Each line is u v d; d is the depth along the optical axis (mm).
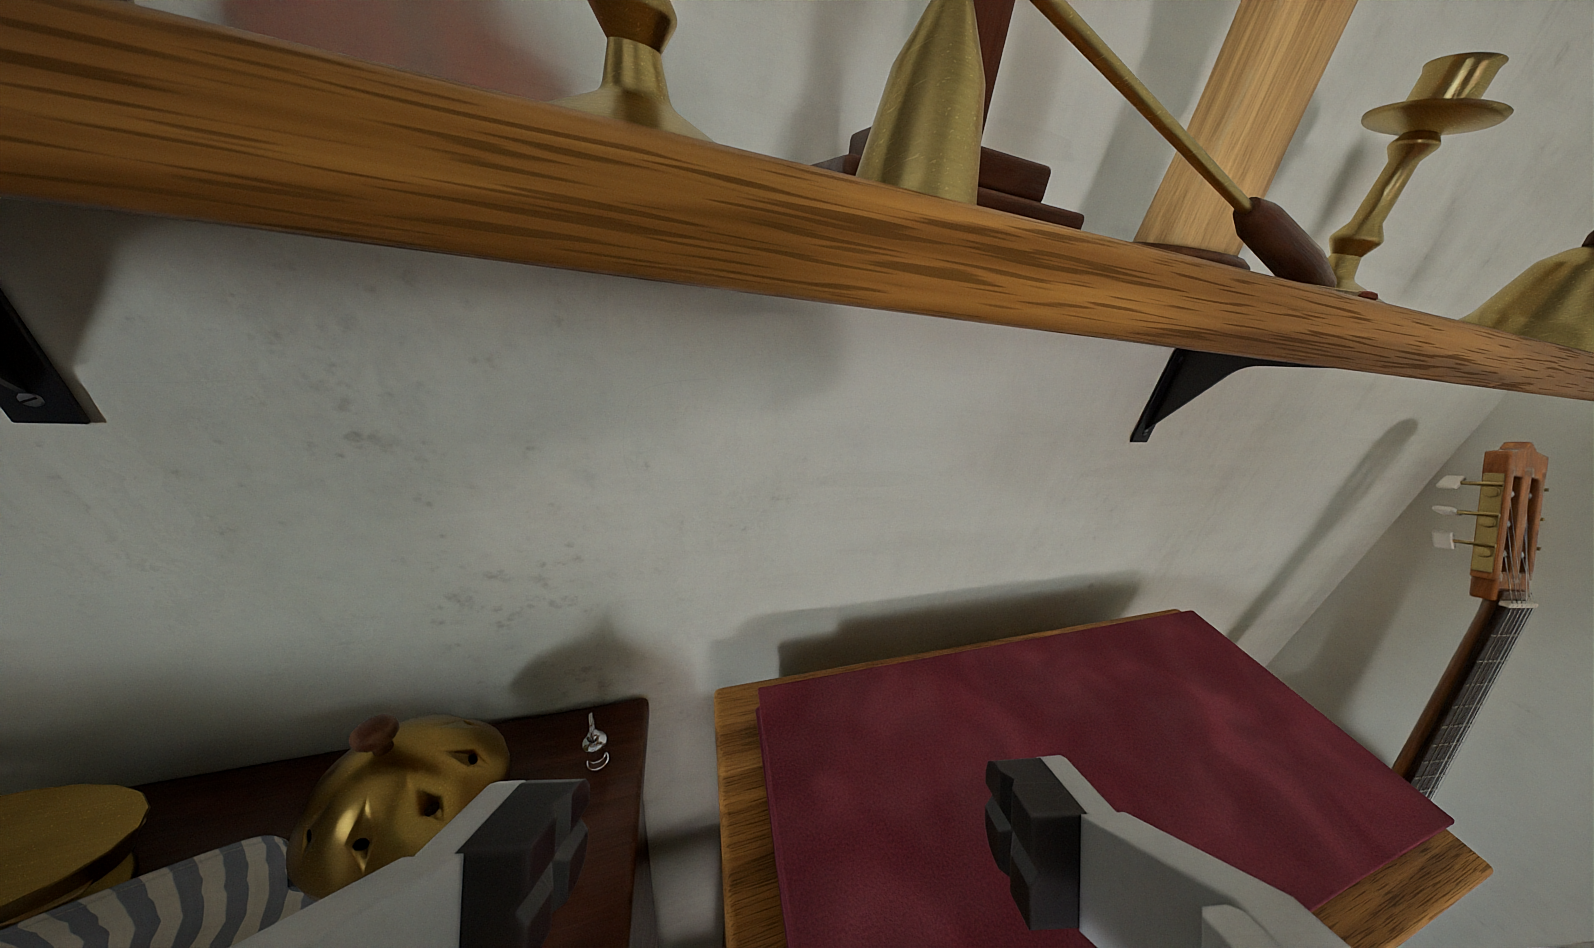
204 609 256
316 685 300
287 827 282
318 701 306
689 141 68
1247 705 388
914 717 326
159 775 296
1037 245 91
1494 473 506
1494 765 659
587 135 63
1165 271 105
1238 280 114
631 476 297
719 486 321
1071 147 281
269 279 199
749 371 287
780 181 72
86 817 228
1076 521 475
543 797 71
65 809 229
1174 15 262
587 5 189
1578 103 402
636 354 261
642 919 444
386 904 53
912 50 94
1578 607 596
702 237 73
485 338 235
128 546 231
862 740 305
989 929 229
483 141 59
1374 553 774
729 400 292
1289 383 472
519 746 343
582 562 316
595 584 329
